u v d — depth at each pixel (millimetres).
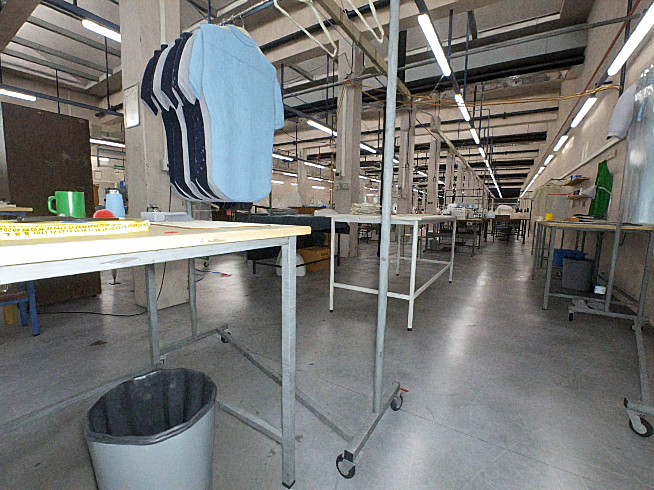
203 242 549
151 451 661
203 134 1283
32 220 685
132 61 2283
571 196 4943
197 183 1288
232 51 1238
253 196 1415
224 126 1232
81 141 2608
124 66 2358
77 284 2675
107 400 811
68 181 2554
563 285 3583
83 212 1014
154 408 917
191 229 641
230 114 1259
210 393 827
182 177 1392
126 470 654
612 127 1471
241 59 1281
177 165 1371
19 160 2274
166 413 930
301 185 14770
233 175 1304
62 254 372
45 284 2478
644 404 1141
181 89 1133
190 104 1229
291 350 865
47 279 2487
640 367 1431
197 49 1099
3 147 2225
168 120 1371
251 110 1355
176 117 1344
